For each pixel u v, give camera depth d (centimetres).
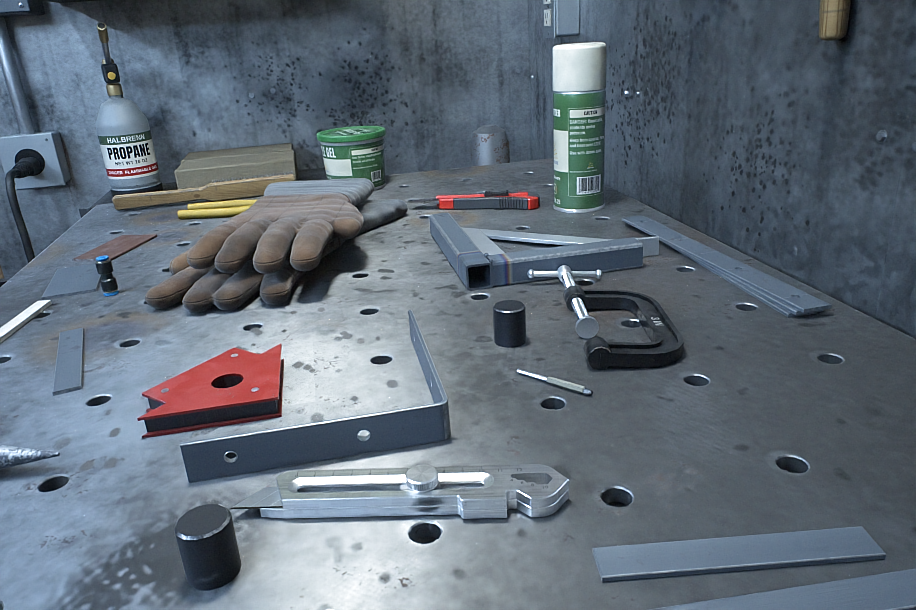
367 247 81.5
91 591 32.8
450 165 170.5
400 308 63.3
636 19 110.1
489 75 164.8
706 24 91.4
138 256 83.9
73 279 76.2
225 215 98.8
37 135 145.5
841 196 71.8
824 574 31.0
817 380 46.7
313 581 32.6
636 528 34.5
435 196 103.3
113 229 97.0
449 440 42.8
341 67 157.8
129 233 94.3
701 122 95.7
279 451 40.8
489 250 74.3
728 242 93.0
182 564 34.1
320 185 91.0
